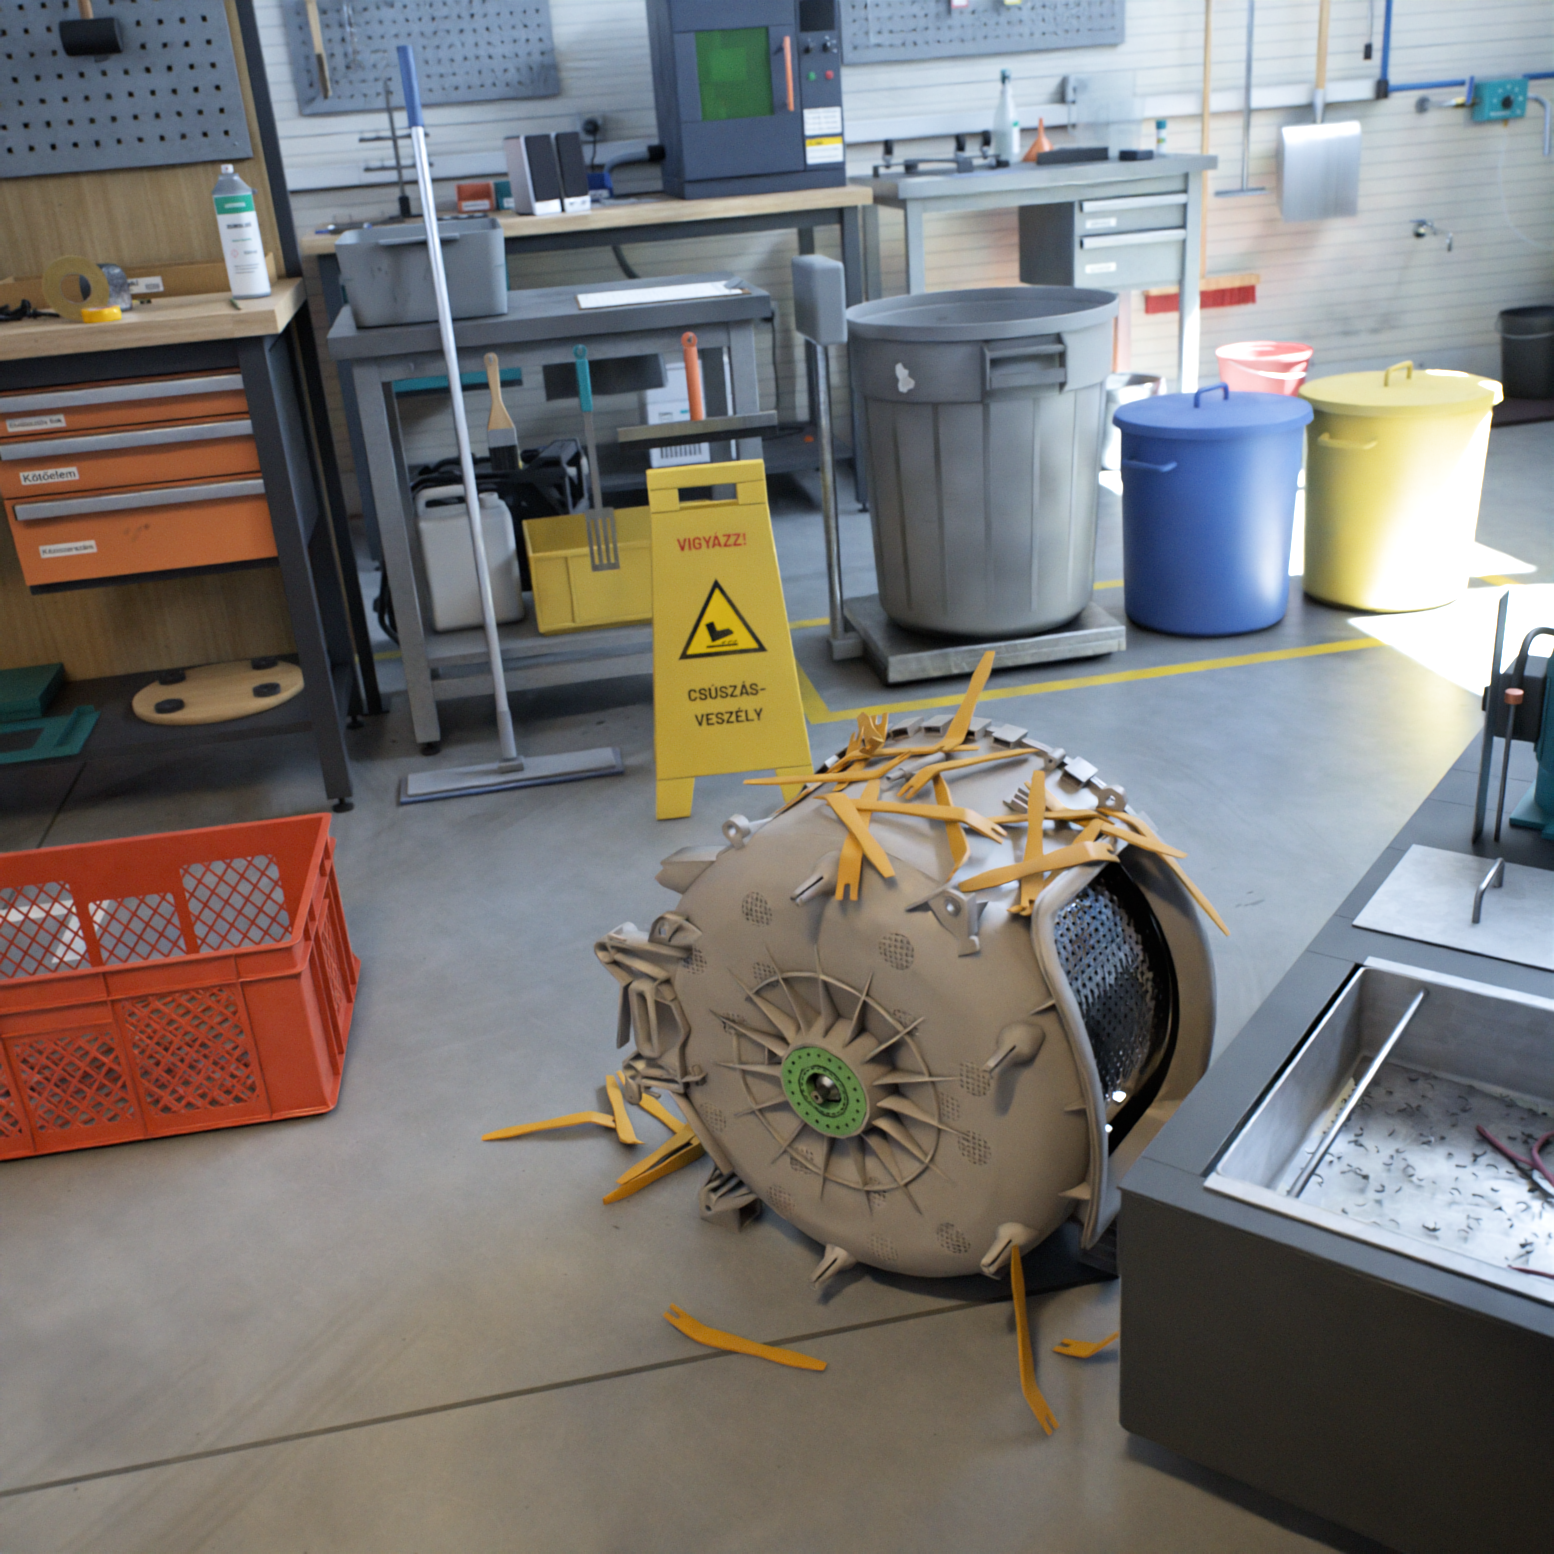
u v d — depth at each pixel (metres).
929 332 3.047
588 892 2.580
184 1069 1.999
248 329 2.578
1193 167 4.592
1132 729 3.042
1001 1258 1.477
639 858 2.682
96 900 2.300
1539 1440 1.142
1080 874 1.480
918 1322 1.633
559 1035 2.189
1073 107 5.106
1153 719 3.081
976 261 5.273
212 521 2.735
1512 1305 1.136
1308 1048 1.448
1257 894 2.410
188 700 3.023
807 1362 1.587
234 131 2.942
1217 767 2.851
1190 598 3.446
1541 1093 1.498
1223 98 5.184
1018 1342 1.490
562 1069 2.111
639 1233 1.793
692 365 2.927
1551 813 1.823
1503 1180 1.392
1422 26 5.258
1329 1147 1.326
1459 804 1.882
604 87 4.863
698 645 2.764
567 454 3.599
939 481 3.188
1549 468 4.618
